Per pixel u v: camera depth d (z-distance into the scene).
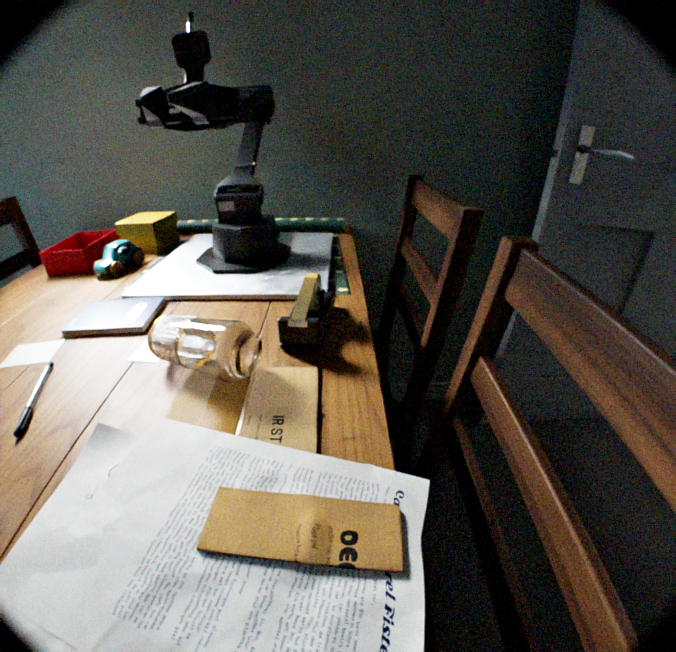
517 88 0.831
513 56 0.786
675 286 1.005
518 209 1.023
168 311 0.574
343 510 0.272
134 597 0.211
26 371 0.428
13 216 0.832
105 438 0.329
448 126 0.894
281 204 1.015
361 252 1.104
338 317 0.557
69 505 0.268
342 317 0.557
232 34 0.760
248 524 0.258
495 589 0.328
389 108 0.870
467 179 0.975
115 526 0.252
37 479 0.288
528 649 0.258
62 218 1.008
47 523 0.252
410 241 0.859
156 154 0.920
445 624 0.758
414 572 0.236
